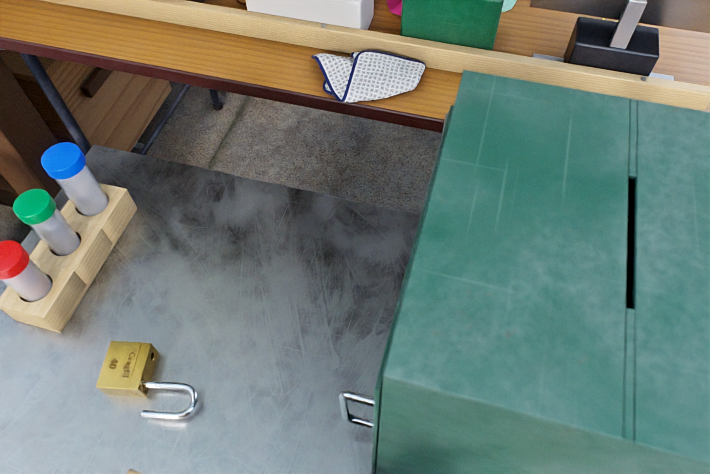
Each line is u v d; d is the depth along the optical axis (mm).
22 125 1188
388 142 1788
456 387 232
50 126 1438
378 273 549
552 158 300
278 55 931
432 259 266
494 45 936
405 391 244
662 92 826
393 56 882
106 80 1530
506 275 261
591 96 325
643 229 274
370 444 460
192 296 538
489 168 297
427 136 1800
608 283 257
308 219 586
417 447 318
